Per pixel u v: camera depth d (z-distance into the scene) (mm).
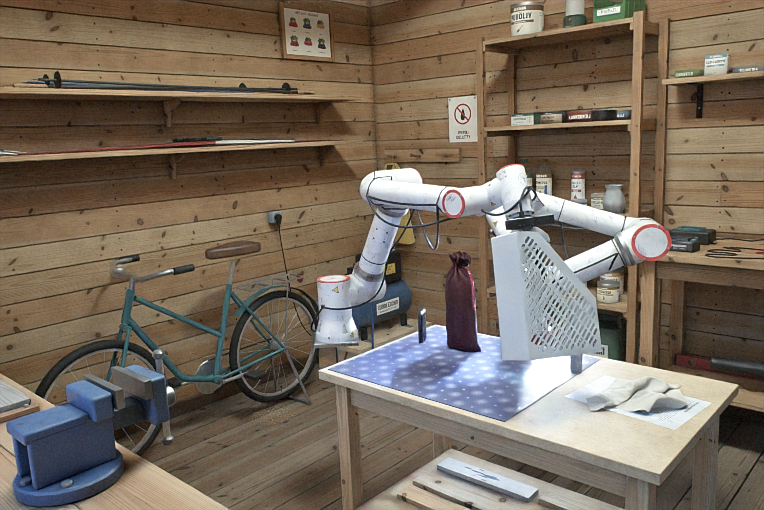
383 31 4086
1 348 2702
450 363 2021
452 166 3898
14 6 2627
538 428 1557
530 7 3159
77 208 2882
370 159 4260
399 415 1882
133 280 2757
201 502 893
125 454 1044
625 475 1436
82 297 2932
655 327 2764
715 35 2844
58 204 2820
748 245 2728
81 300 2930
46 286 2813
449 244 4008
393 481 2613
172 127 3189
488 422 1606
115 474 955
